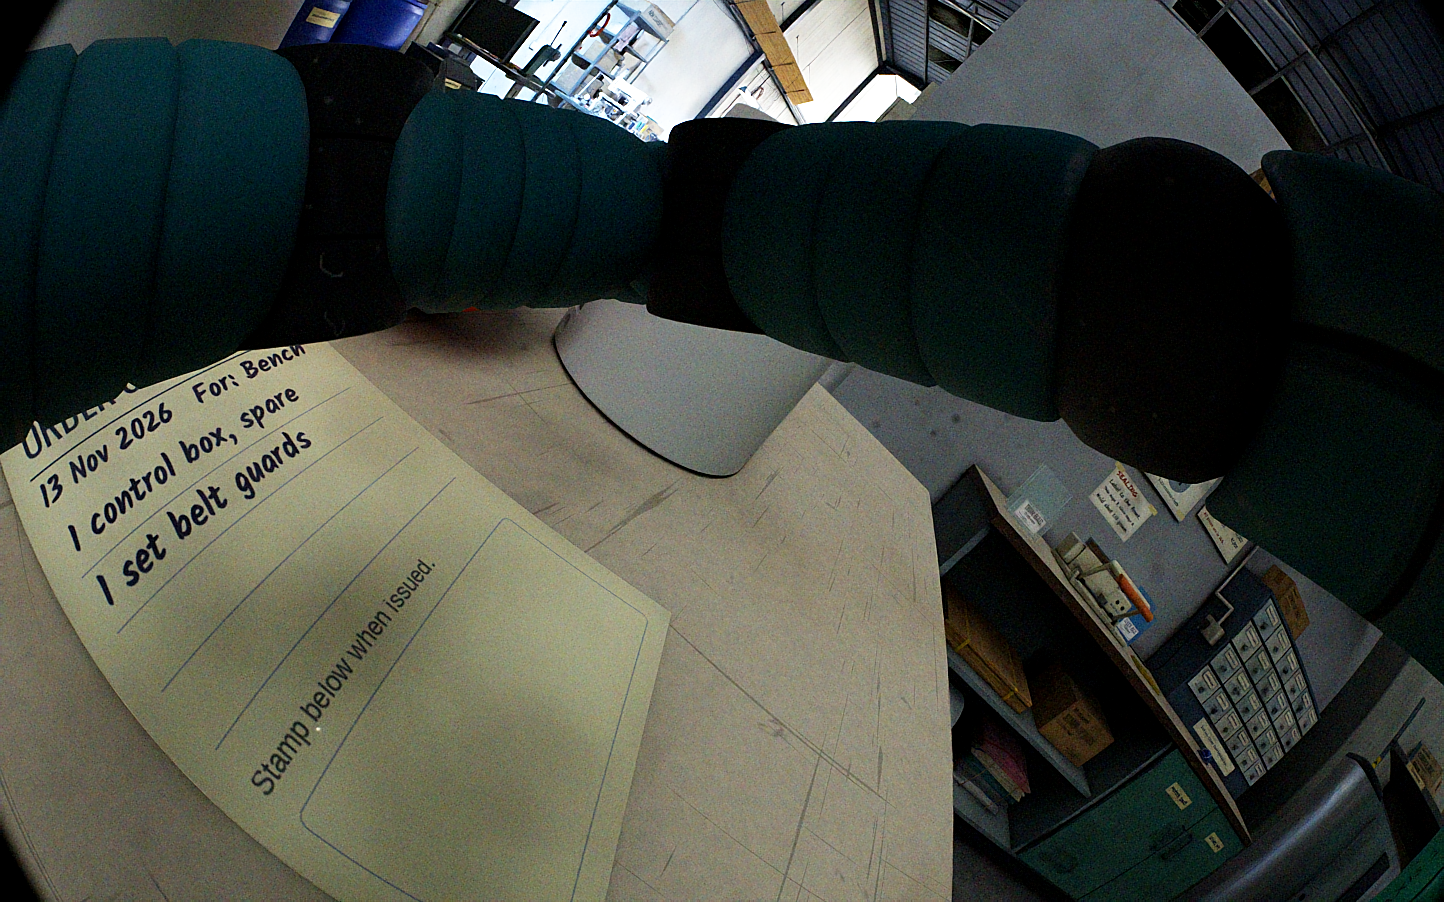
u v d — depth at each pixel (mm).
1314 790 171
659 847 91
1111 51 1339
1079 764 1549
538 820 79
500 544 123
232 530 70
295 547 80
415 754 72
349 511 96
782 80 8626
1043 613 1876
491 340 188
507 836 72
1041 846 1494
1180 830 1321
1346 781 134
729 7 6057
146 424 62
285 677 63
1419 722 722
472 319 189
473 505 125
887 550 321
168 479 62
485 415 156
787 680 162
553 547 135
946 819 156
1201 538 1647
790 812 120
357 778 61
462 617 100
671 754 113
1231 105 1205
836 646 198
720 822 105
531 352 203
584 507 159
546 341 219
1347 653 1409
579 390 208
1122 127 1421
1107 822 1405
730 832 105
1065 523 1811
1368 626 1338
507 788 80
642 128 4913
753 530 223
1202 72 1212
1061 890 1535
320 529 87
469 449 140
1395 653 1171
